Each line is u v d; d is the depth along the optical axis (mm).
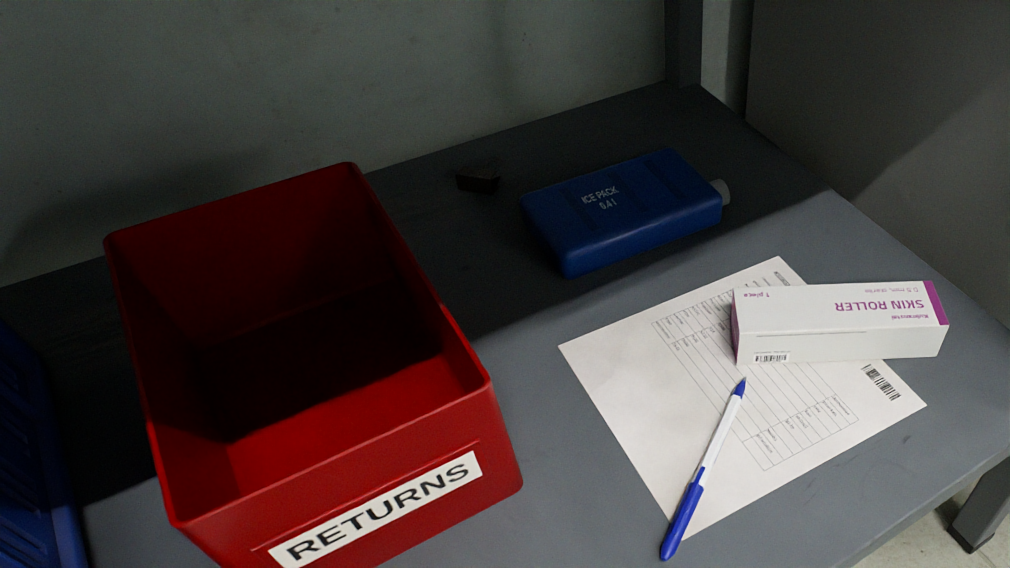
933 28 613
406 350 522
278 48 602
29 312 539
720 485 462
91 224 607
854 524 448
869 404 509
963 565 687
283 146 655
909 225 739
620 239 574
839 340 514
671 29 740
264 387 496
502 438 408
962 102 620
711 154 700
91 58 536
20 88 524
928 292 532
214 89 595
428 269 583
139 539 426
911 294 530
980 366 536
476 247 602
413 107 701
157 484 450
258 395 492
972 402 514
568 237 565
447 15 663
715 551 434
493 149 694
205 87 590
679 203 597
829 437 489
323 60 628
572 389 509
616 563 427
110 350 518
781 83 814
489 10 682
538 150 695
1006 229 639
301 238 509
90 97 551
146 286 467
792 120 826
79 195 589
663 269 593
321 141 671
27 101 531
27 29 506
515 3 692
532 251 601
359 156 702
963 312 572
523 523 441
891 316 515
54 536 400
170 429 373
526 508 448
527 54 733
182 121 596
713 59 875
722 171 683
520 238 611
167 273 472
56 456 435
